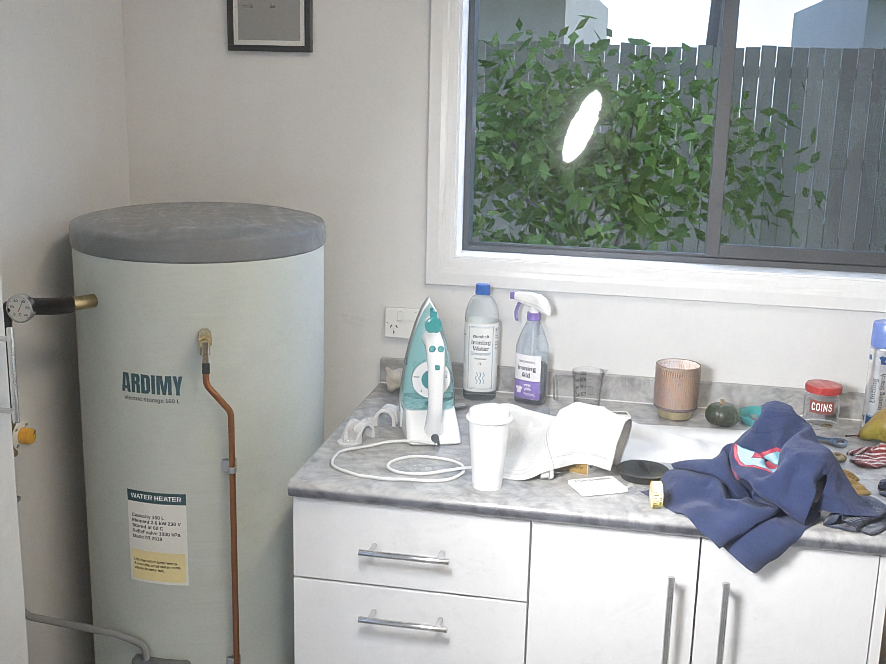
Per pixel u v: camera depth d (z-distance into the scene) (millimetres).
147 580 2302
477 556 2039
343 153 2611
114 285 2174
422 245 2625
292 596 2416
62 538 2535
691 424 2441
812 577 1925
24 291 2313
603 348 2597
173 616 2311
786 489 1910
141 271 2145
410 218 2616
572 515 1961
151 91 2668
